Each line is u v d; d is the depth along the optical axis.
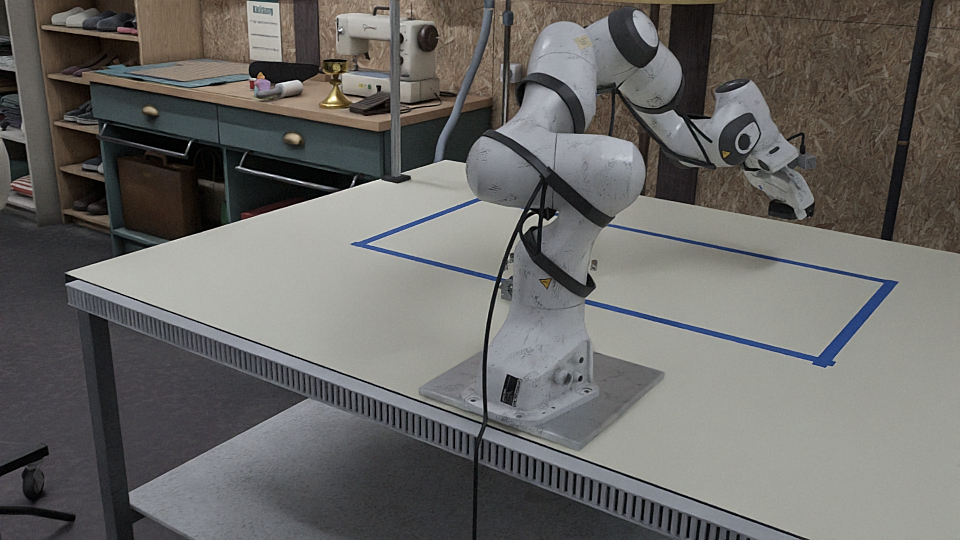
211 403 3.049
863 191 2.807
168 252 2.044
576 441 1.296
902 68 2.657
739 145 1.803
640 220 2.350
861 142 2.773
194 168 3.881
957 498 1.207
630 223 2.324
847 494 1.210
